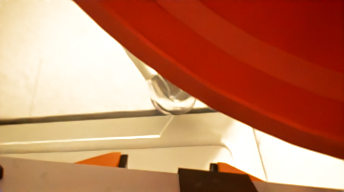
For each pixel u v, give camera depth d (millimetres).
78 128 424
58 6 409
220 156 366
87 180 135
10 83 446
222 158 365
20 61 435
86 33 411
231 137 379
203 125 392
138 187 134
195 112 413
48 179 133
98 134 412
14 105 453
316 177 407
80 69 424
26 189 127
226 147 374
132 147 394
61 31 416
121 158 224
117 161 213
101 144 404
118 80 419
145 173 143
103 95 427
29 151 420
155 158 377
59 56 425
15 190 126
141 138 398
